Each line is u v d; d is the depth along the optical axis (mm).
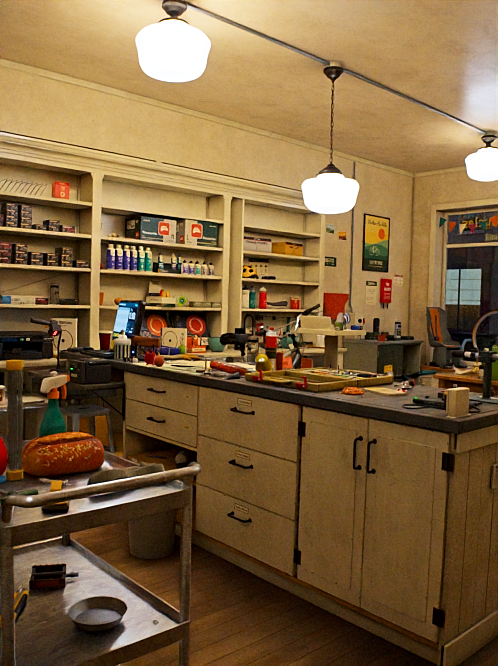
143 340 3667
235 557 2887
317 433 2422
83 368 3400
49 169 4532
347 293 6821
